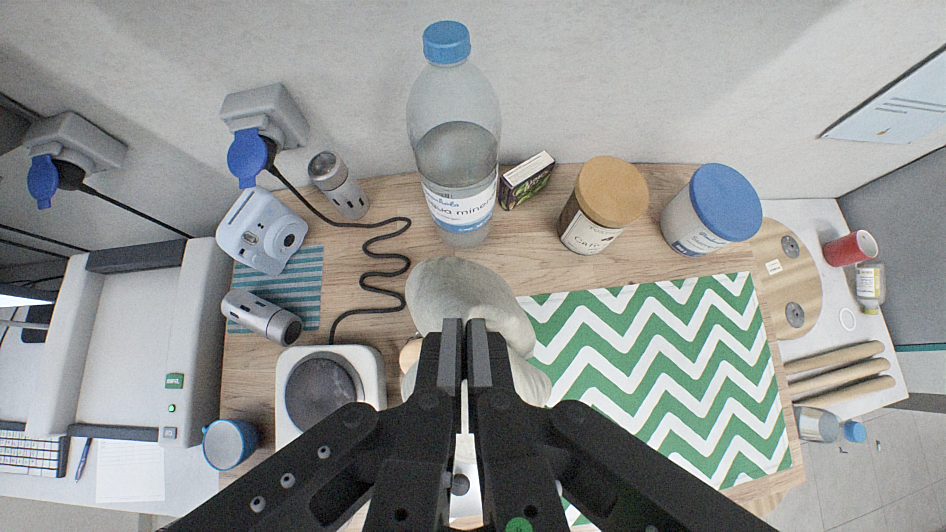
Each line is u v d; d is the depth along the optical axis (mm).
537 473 52
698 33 280
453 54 180
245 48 256
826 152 498
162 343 414
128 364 401
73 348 383
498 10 260
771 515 1052
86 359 400
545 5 257
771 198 709
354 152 450
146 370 400
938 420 1147
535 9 261
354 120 385
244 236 351
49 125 250
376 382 365
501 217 487
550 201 497
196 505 476
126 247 424
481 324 109
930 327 508
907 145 466
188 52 243
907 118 374
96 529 790
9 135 233
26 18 172
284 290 446
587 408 73
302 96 330
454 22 181
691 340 430
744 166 552
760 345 427
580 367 419
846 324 595
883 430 1145
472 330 105
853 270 640
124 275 449
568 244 458
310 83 315
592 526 353
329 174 366
